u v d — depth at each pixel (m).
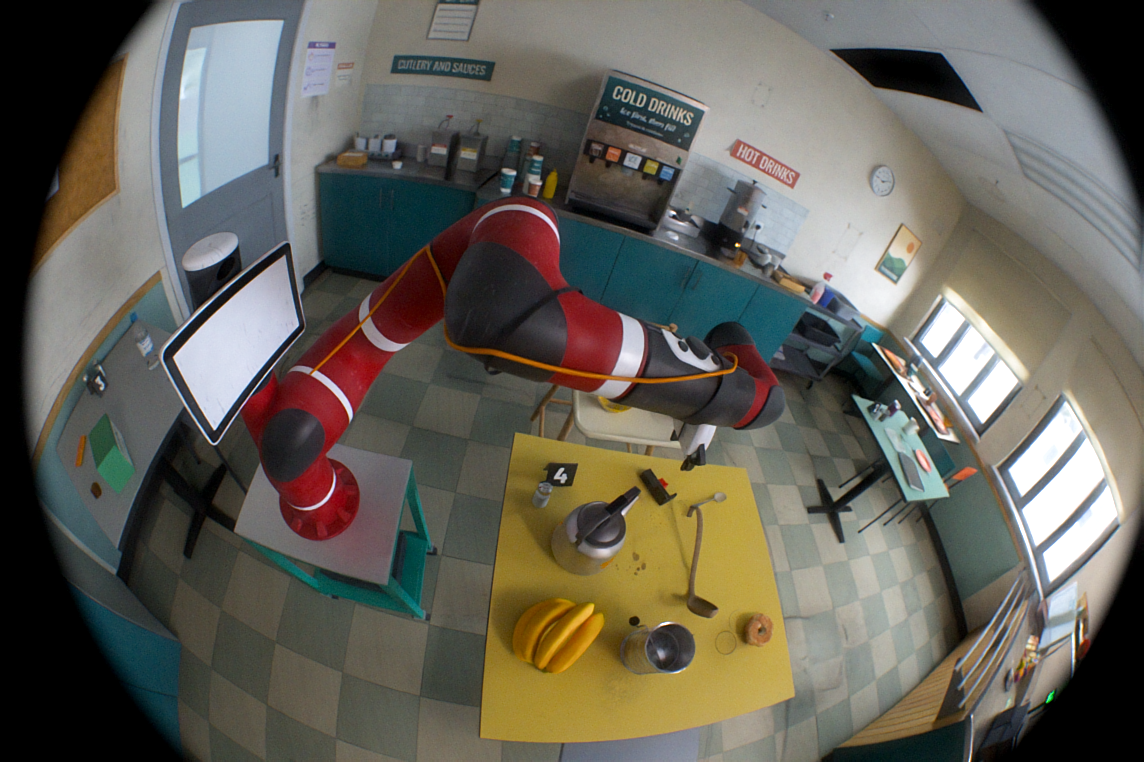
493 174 2.156
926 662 1.057
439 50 1.615
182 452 0.894
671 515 0.868
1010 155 0.724
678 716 0.471
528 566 0.670
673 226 2.281
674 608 0.674
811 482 2.177
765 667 0.578
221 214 0.986
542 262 0.310
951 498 1.955
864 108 1.731
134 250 0.455
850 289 2.884
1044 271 1.124
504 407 1.911
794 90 1.769
